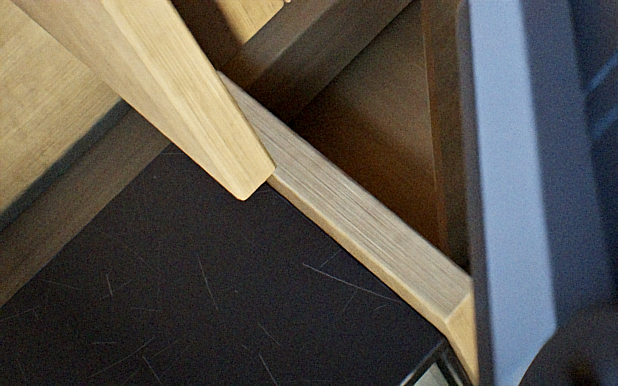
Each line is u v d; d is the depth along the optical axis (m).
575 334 0.076
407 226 0.636
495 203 0.091
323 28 0.764
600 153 0.092
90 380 0.659
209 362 0.649
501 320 0.084
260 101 0.758
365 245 0.636
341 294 0.649
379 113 0.779
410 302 0.635
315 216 0.659
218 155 0.460
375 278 0.650
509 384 0.082
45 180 0.743
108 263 0.688
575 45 0.101
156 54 0.422
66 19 0.475
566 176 0.090
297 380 0.634
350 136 0.776
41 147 0.730
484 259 0.089
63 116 0.730
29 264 0.723
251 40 0.761
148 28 0.415
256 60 0.753
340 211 0.647
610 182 0.089
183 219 0.690
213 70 0.442
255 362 0.643
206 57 0.438
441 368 0.656
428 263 0.624
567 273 0.083
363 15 0.781
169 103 0.441
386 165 0.761
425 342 0.628
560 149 0.091
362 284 0.649
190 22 0.472
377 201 0.646
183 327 0.661
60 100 0.724
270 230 0.675
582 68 0.099
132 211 0.700
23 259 0.726
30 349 0.675
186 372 0.649
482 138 0.097
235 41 0.490
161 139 0.742
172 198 0.698
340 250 0.661
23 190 0.736
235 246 0.675
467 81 0.102
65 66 0.716
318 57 0.772
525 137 0.092
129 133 0.749
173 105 0.439
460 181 0.999
